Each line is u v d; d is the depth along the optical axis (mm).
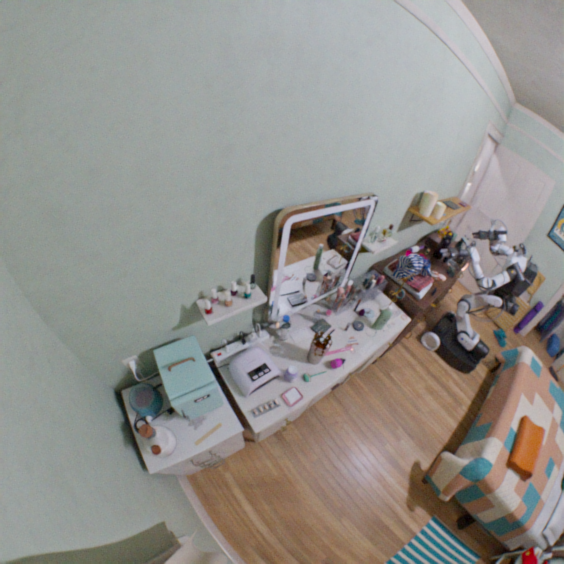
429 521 974
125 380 912
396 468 1345
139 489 564
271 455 1389
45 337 486
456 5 414
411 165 1153
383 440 1513
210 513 1028
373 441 1508
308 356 1155
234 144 582
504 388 1388
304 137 688
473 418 1617
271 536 962
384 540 916
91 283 566
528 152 1729
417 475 1290
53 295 495
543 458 717
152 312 783
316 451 1438
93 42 210
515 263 1278
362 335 1335
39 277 439
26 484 104
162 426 786
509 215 2179
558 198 1571
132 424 808
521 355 1534
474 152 1631
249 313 1157
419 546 810
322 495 1205
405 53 617
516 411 1094
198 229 694
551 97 656
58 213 401
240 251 860
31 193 324
